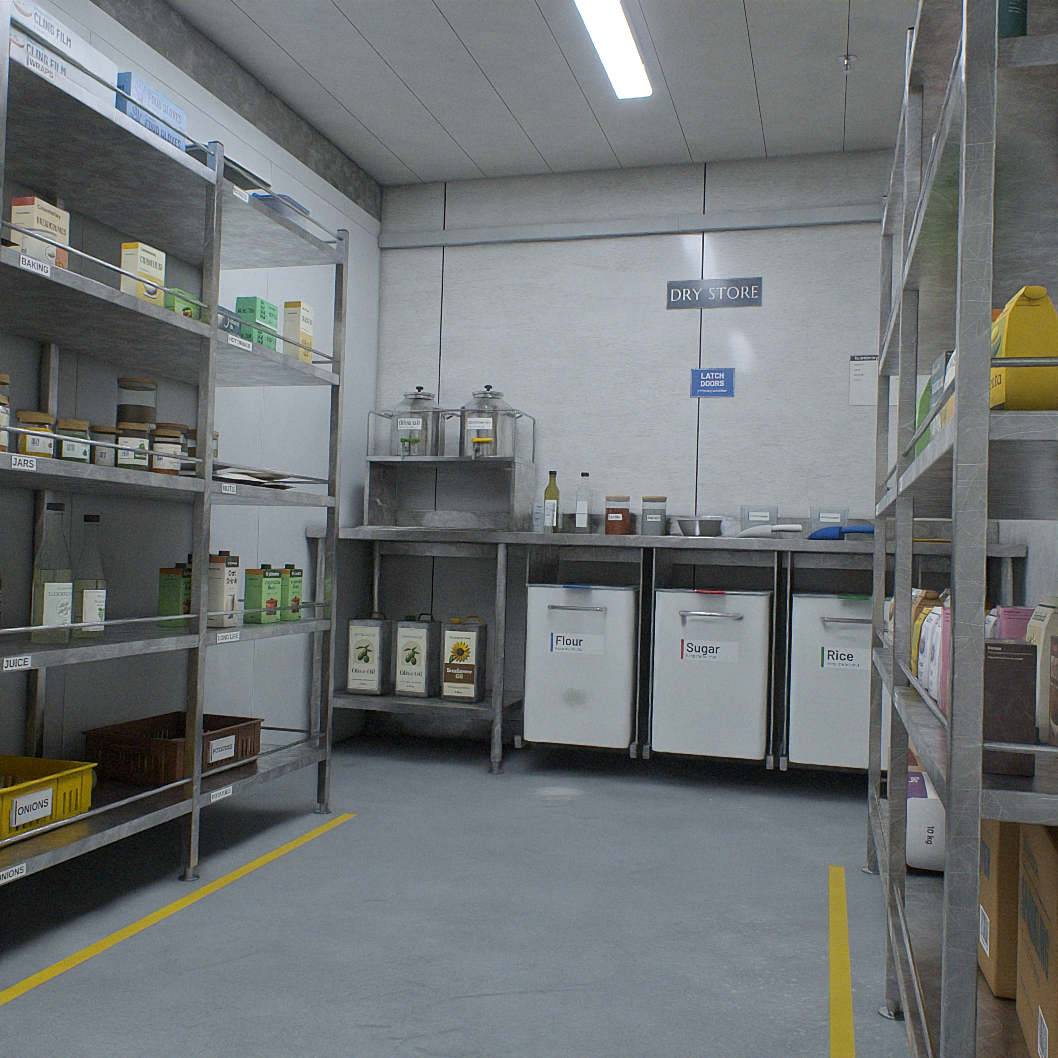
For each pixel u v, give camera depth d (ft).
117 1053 5.457
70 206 9.063
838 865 9.261
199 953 6.824
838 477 13.550
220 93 11.345
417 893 8.153
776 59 11.185
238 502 10.158
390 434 15.314
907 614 6.218
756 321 13.899
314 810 10.631
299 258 10.474
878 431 9.152
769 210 13.894
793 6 10.108
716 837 10.071
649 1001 6.299
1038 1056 4.083
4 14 6.235
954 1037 3.319
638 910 7.918
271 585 9.779
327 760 10.538
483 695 13.504
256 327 9.092
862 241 13.554
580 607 12.276
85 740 9.493
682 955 7.046
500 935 7.311
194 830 8.328
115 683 9.877
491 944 7.138
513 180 14.902
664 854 9.438
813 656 11.697
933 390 5.554
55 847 6.863
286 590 10.102
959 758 3.339
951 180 4.474
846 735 11.575
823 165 13.718
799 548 11.678
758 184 13.944
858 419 13.503
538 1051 5.621
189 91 10.783
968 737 3.334
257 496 9.139
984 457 3.345
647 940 7.302
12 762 7.807
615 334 14.425
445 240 15.023
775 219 13.740
